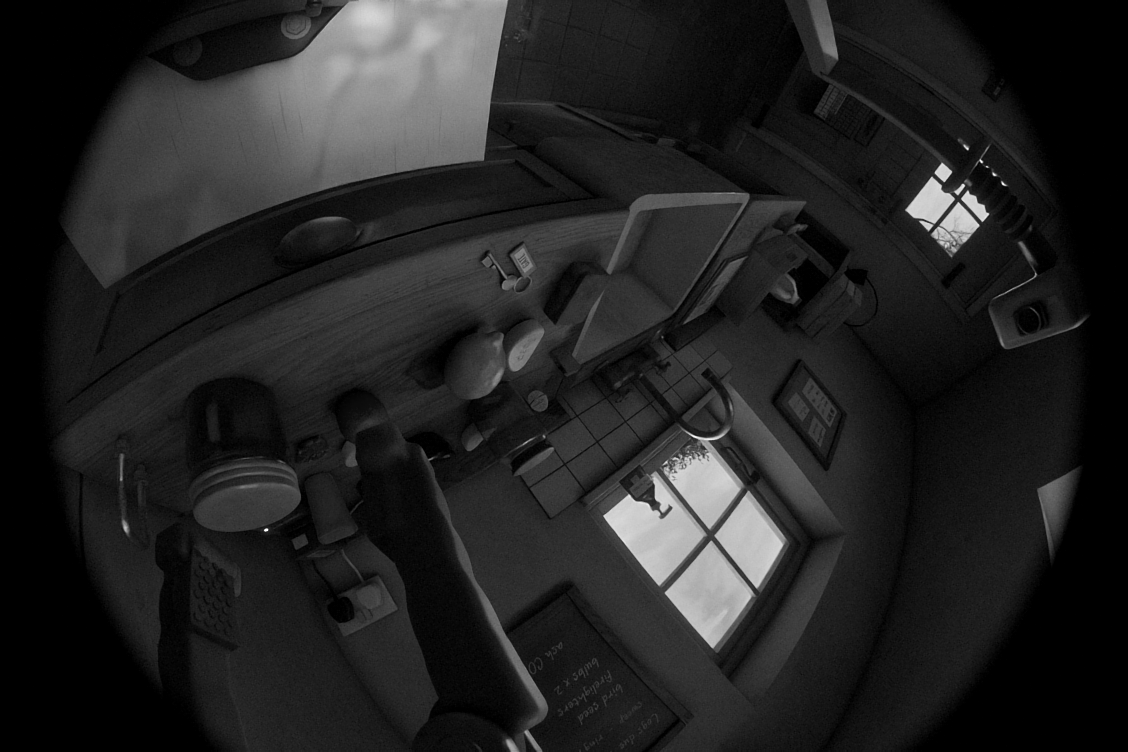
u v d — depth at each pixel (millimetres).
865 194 1228
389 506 71
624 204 399
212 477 130
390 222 294
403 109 257
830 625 555
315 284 201
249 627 206
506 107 737
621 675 458
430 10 179
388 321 278
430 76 243
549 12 654
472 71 264
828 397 1123
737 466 1029
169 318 158
